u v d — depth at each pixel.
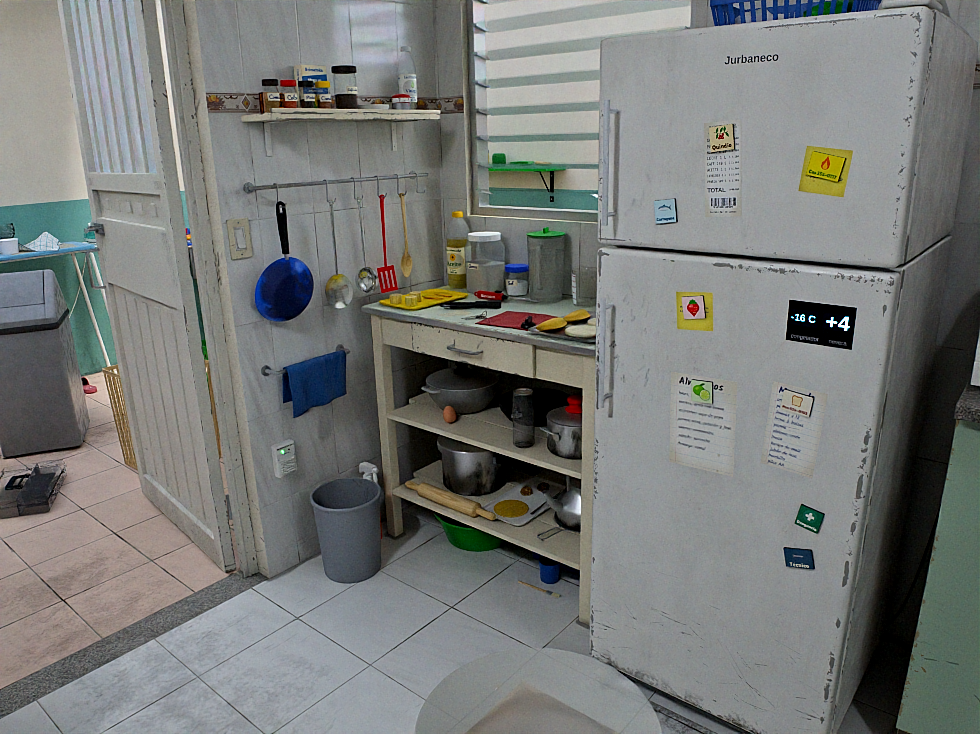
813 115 1.186
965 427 1.341
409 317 2.236
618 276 1.503
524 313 2.195
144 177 2.127
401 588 2.303
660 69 1.335
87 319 4.534
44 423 3.352
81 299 4.485
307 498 2.438
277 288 2.103
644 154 1.398
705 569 1.541
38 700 1.838
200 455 2.303
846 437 1.282
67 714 1.792
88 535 2.654
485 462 2.451
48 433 3.370
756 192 1.279
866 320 1.212
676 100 1.330
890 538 1.646
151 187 2.102
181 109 1.946
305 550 2.469
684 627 1.614
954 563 1.411
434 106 2.575
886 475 1.434
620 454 1.611
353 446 2.559
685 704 1.757
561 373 1.950
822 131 1.183
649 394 1.525
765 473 1.399
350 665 1.962
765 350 1.340
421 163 2.576
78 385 3.578
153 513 2.810
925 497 1.847
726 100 1.272
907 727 1.552
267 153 2.093
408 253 2.604
